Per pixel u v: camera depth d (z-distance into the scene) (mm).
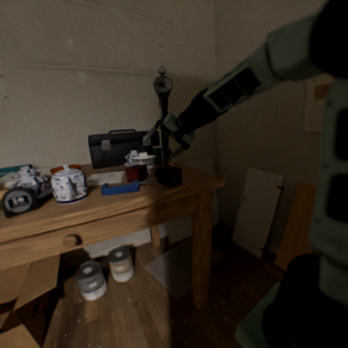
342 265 155
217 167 1584
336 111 151
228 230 1486
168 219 546
